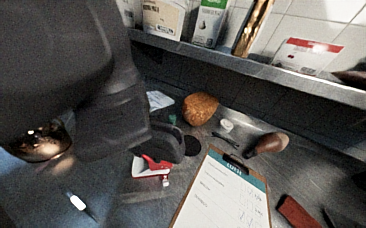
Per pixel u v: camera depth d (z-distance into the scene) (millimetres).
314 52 305
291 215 269
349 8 318
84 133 87
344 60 369
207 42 446
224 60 284
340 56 369
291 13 368
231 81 562
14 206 192
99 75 65
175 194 261
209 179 304
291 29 386
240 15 424
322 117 473
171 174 297
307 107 478
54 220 189
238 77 538
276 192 321
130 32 364
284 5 366
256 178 340
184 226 215
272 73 254
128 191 245
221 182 305
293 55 329
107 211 212
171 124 141
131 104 113
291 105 501
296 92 469
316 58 308
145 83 785
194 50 304
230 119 623
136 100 118
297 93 469
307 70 328
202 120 439
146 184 264
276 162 422
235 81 553
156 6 339
